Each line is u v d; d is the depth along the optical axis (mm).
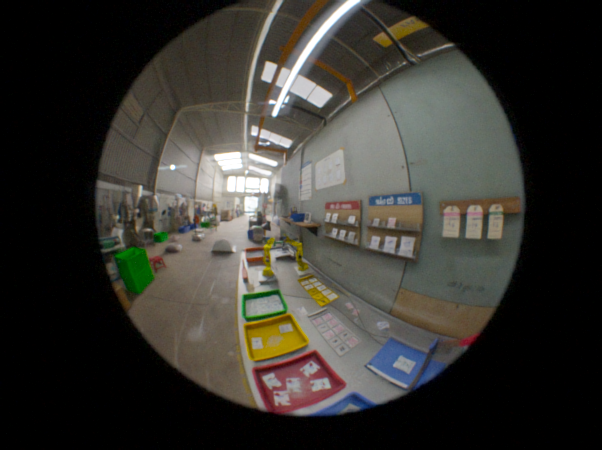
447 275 173
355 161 621
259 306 449
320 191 942
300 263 961
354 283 570
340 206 716
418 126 283
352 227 622
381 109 421
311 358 174
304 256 1170
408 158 354
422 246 295
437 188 257
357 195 613
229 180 15602
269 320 343
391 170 432
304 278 803
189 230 3831
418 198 320
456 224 174
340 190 736
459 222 176
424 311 190
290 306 497
